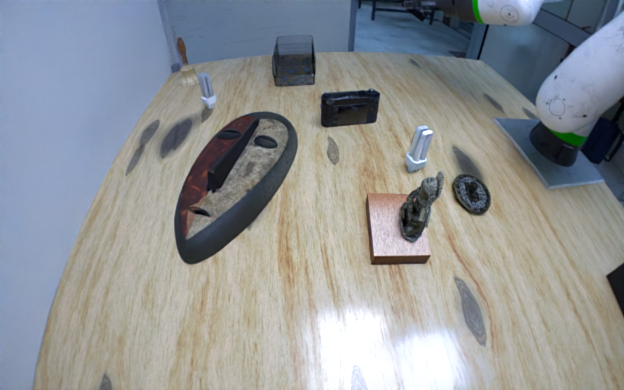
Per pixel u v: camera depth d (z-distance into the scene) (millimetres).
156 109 713
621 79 265
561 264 387
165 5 729
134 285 362
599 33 275
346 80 812
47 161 343
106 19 473
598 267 374
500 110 740
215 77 840
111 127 549
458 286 376
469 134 640
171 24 798
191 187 445
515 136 628
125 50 580
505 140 632
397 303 362
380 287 379
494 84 874
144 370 278
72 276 355
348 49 1786
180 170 537
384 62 928
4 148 244
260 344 321
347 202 486
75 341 283
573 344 288
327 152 576
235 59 946
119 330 310
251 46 1672
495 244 424
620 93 283
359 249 422
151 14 690
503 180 531
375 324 342
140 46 654
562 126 395
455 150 593
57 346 270
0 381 159
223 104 714
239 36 1605
